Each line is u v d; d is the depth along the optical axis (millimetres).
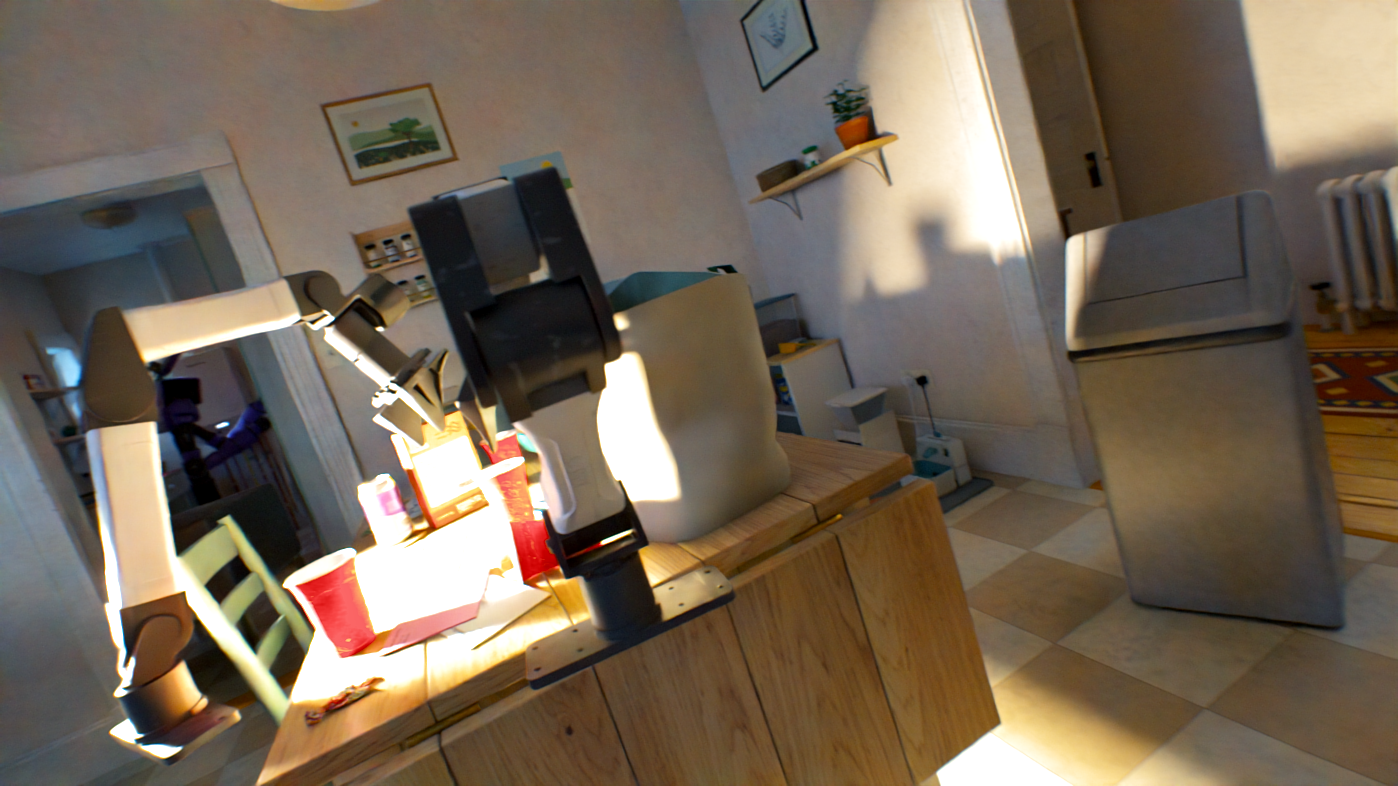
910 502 763
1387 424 1848
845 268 2787
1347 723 1058
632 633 572
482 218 397
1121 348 1321
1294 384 1166
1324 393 2135
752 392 770
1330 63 2434
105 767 2396
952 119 2049
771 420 793
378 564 1106
